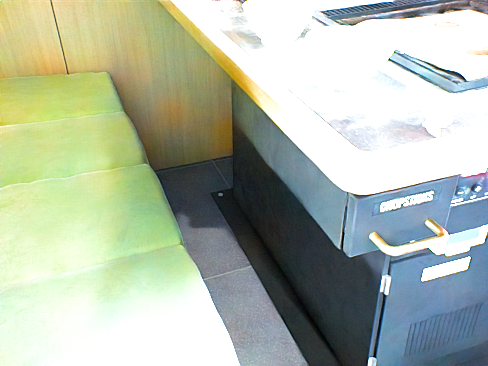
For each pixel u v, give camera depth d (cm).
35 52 155.5
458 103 63.6
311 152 58.0
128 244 91.1
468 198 69.5
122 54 164.6
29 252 88.9
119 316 76.4
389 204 55.4
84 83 151.9
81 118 133.2
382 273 94.0
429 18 97.8
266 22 78.4
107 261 88.4
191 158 193.9
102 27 158.5
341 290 111.2
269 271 144.2
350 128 58.5
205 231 160.9
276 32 79.6
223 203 171.9
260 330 128.3
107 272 85.2
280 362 120.7
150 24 163.1
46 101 140.5
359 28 73.6
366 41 73.4
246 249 152.1
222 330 74.9
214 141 193.8
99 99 143.2
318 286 122.4
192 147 191.5
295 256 132.3
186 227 162.7
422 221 58.9
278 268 145.3
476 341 117.5
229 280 142.7
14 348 71.8
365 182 51.9
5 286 83.5
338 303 114.0
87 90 148.0
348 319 111.0
